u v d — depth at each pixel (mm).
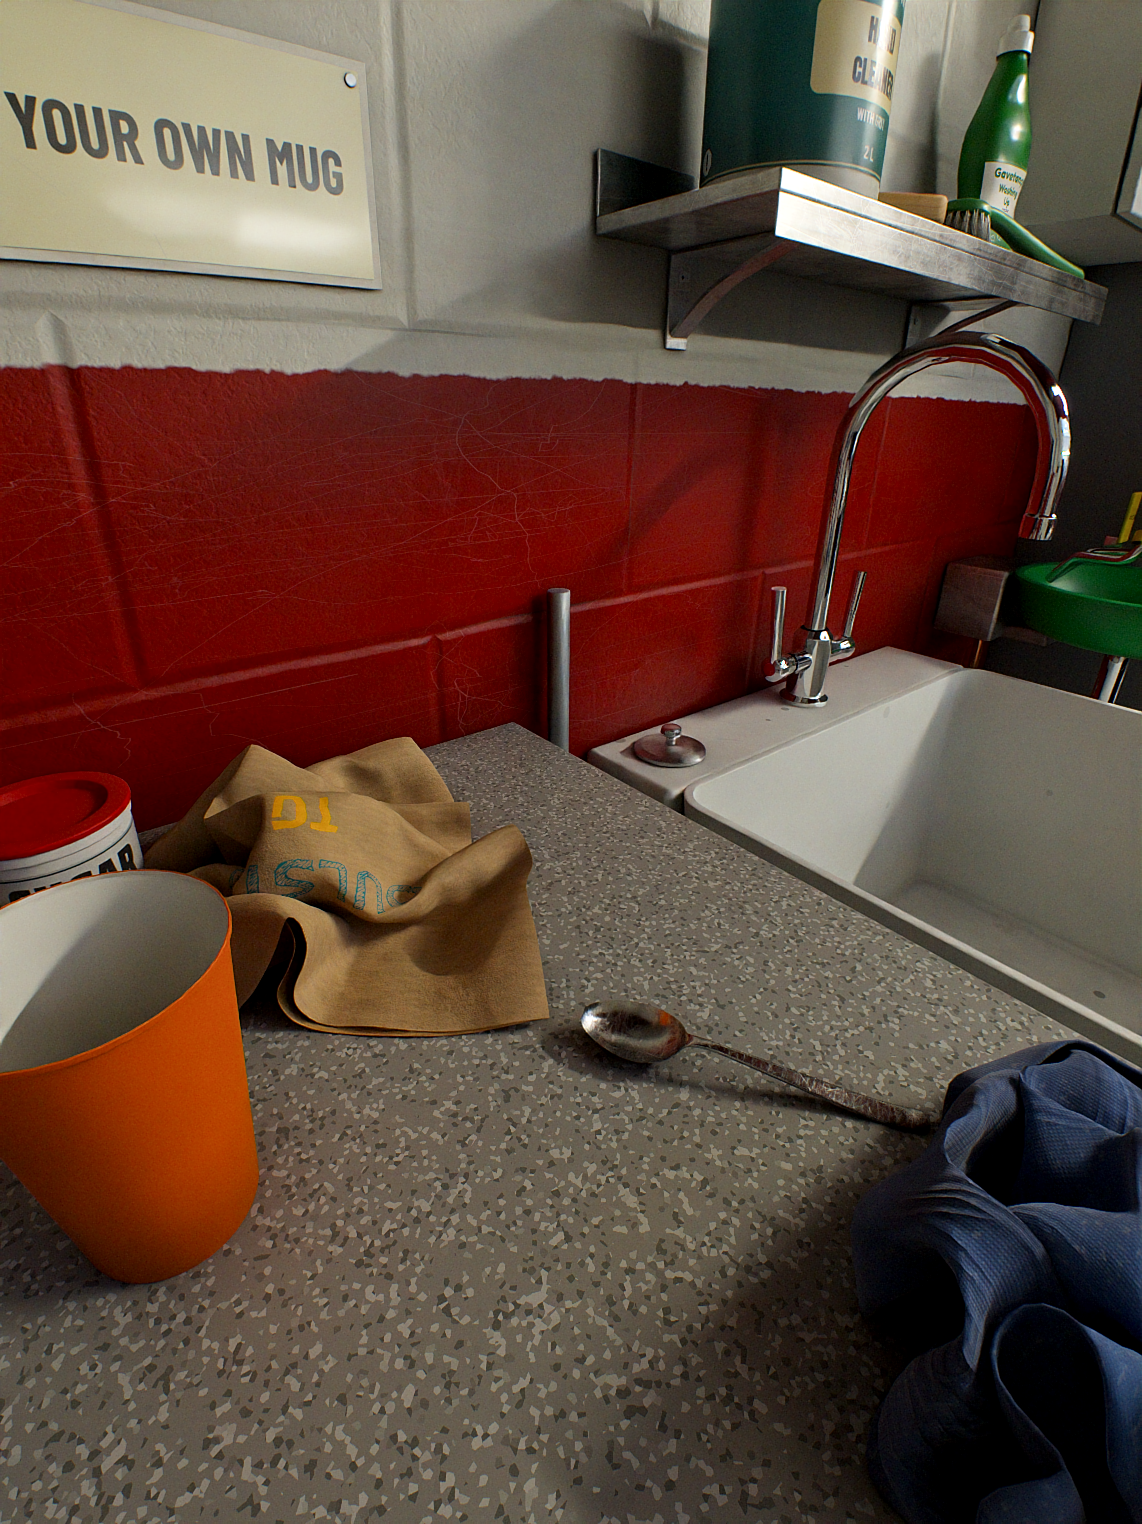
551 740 625
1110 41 681
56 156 312
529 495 543
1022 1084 233
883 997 323
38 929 212
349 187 390
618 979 333
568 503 568
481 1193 240
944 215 542
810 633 749
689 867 416
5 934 205
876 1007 318
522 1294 212
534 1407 186
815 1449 178
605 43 453
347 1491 170
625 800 487
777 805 705
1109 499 1043
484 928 336
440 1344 200
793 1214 234
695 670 745
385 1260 220
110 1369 191
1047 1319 165
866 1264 199
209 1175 206
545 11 423
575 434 549
